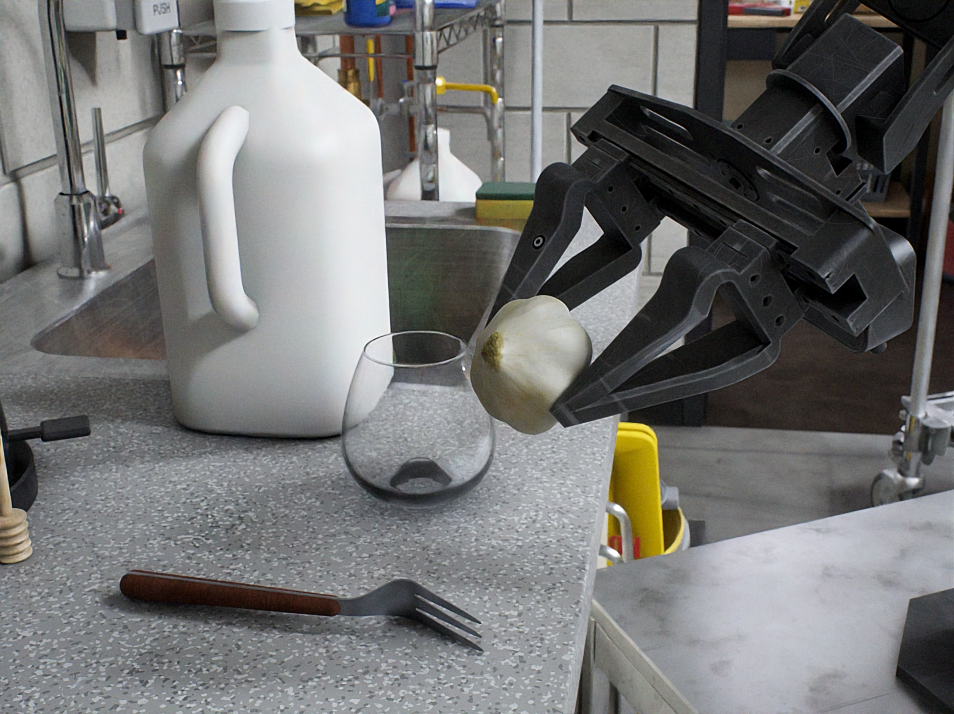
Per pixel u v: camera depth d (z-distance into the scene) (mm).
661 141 490
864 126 445
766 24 4254
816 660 800
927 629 816
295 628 614
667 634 831
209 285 758
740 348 424
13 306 1123
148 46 1537
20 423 869
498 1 1960
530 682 567
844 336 507
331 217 778
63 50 1145
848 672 787
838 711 749
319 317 797
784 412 3193
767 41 4284
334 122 782
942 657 785
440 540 697
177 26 1383
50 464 803
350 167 783
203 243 749
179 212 782
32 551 693
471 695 559
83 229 1193
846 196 461
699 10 2773
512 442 824
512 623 615
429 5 1457
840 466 2879
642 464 1605
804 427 3099
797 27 460
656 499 1638
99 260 1213
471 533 704
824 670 789
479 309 1407
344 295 802
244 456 810
